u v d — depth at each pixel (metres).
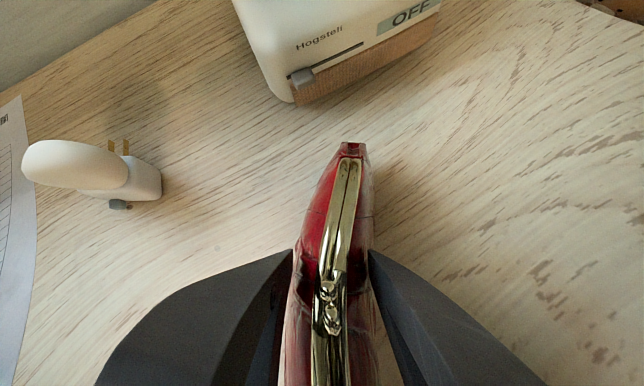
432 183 0.169
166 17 0.307
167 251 0.174
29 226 0.199
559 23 0.211
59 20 0.299
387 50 0.207
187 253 0.171
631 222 0.146
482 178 0.162
